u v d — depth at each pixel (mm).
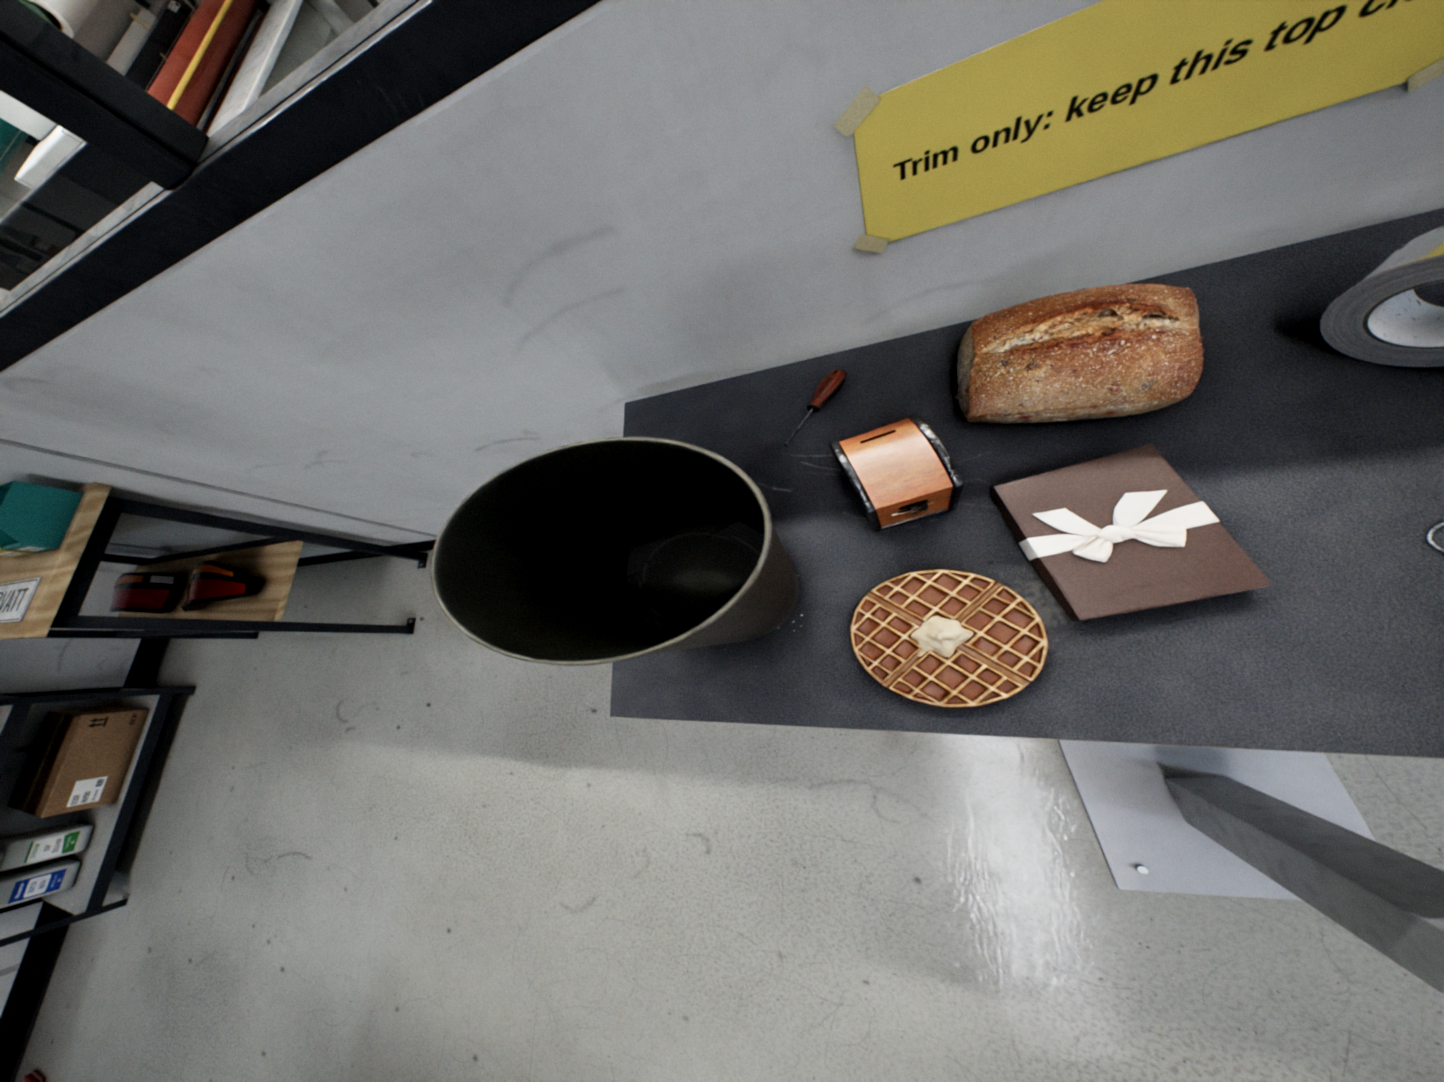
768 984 1071
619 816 1319
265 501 1322
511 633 343
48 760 2021
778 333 640
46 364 683
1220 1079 792
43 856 1954
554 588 440
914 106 369
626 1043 1145
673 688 566
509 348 663
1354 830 808
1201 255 521
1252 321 452
